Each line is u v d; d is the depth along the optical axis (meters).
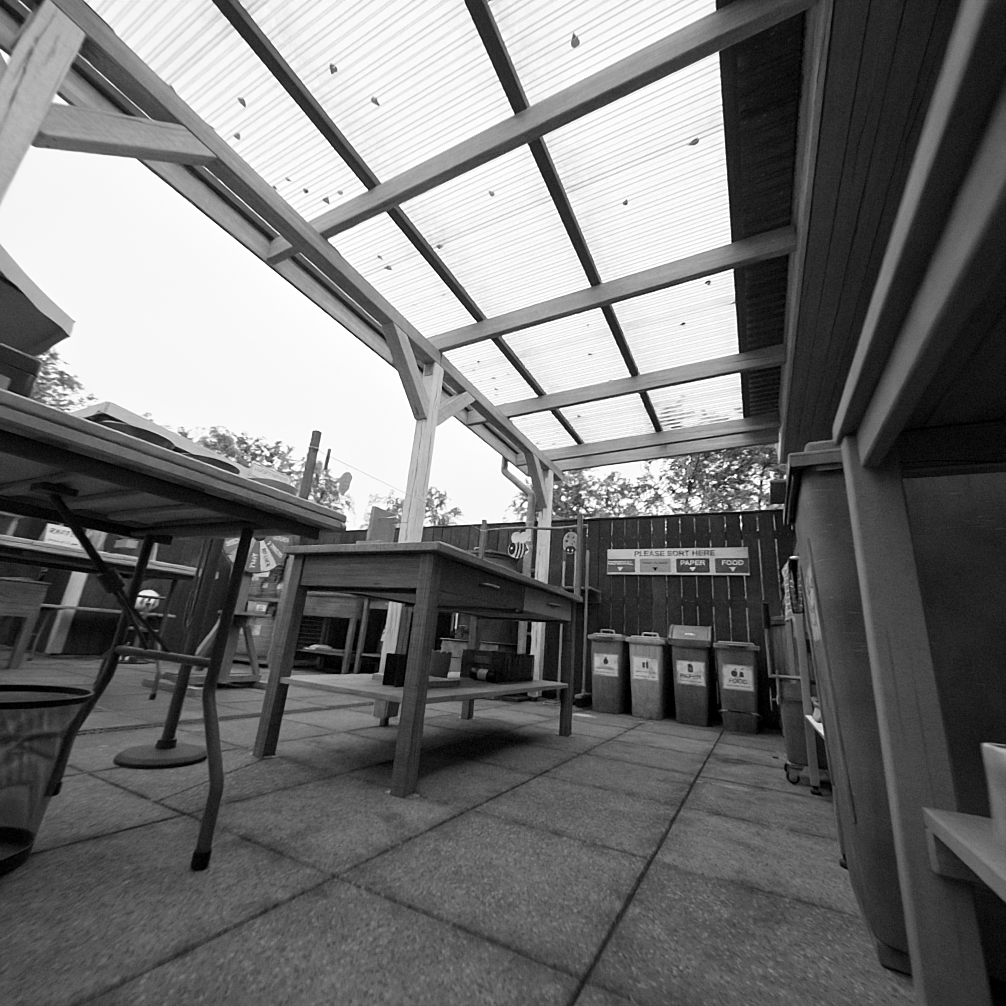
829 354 2.952
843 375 3.193
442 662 2.296
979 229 0.342
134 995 0.588
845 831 0.999
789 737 1.968
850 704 0.862
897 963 0.763
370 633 5.565
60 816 1.072
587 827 1.274
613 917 0.851
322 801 1.300
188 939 0.698
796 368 3.050
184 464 0.868
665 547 4.313
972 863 0.462
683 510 18.413
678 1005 0.649
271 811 1.201
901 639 0.663
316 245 2.196
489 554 4.340
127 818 1.091
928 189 0.374
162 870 0.881
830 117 1.654
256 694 3.145
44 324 2.878
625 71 1.598
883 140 1.750
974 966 0.548
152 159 1.662
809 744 1.852
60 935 0.684
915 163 0.384
